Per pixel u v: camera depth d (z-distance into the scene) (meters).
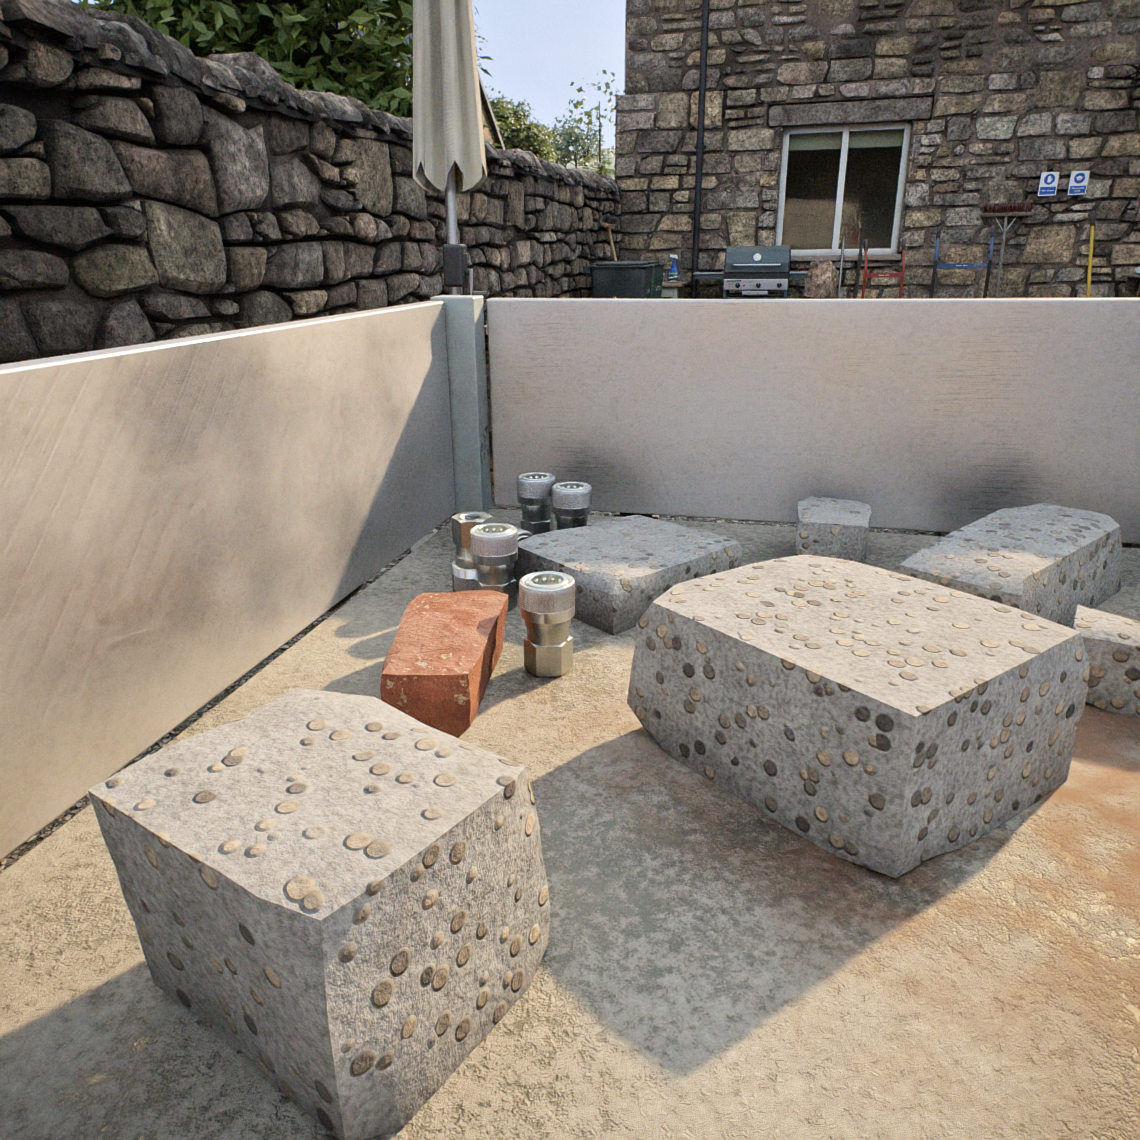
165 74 2.650
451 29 2.779
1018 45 8.095
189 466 0.744
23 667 0.597
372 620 0.976
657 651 0.698
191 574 0.757
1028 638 0.626
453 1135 0.412
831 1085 0.434
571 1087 0.434
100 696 0.666
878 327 1.169
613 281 7.455
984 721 0.579
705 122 8.896
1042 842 0.607
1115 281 8.528
